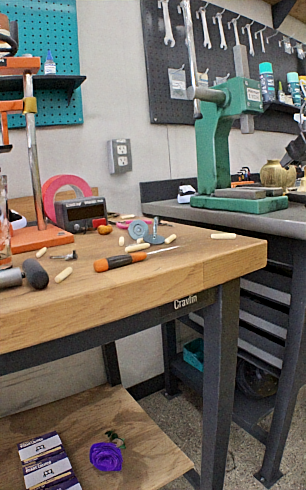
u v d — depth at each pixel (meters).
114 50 0.945
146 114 1.060
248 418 0.862
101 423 0.905
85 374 1.114
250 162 1.388
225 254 0.394
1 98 0.775
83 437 0.841
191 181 1.194
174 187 1.156
